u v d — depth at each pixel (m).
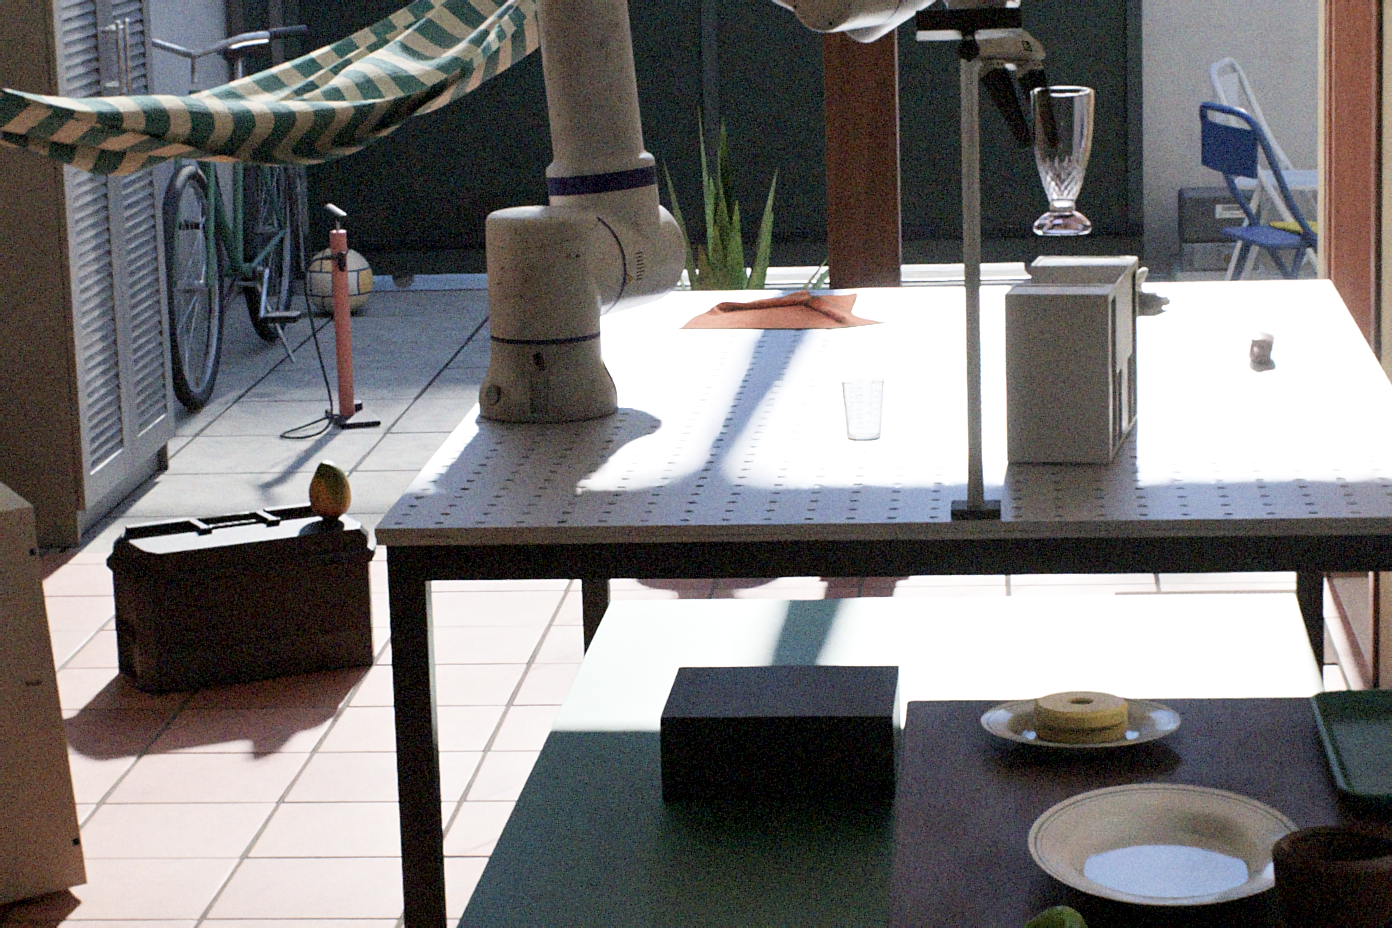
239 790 6.020
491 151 11.605
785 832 4.887
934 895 2.957
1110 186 11.464
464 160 11.618
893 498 4.404
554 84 5.106
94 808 5.948
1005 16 4.172
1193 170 11.511
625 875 4.721
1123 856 3.029
